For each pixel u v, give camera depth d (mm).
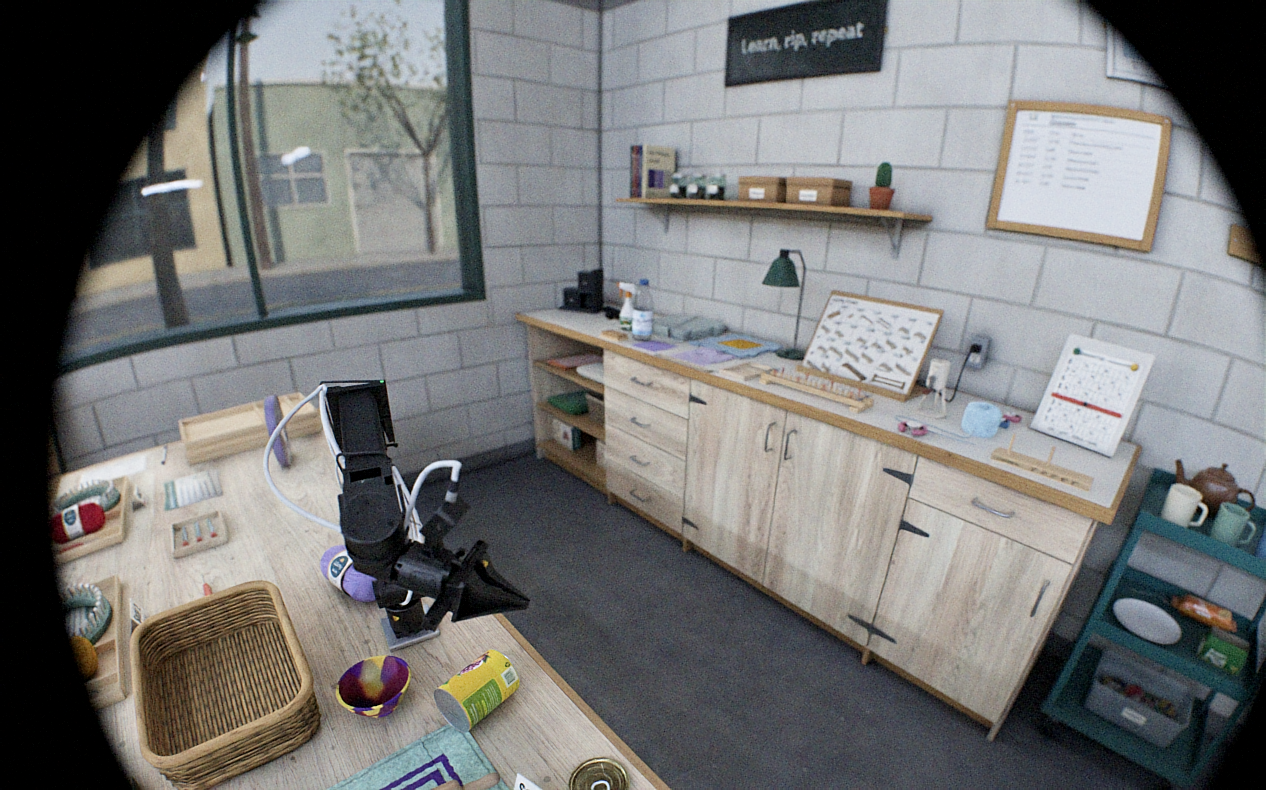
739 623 2079
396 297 2609
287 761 690
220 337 2054
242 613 898
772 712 1711
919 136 1772
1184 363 1406
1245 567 1079
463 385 2911
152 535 1141
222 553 1104
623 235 3022
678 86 2441
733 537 2193
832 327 2019
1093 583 1766
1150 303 1432
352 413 740
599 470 2964
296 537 1178
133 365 1849
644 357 2232
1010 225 1638
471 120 2435
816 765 1540
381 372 2586
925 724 1672
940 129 1715
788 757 1564
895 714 1709
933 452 1459
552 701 826
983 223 1716
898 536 1644
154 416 1963
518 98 2542
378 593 852
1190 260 1316
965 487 1449
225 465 1477
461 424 2983
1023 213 1606
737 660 1908
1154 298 1420
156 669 783
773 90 2111
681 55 2373
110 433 1854
